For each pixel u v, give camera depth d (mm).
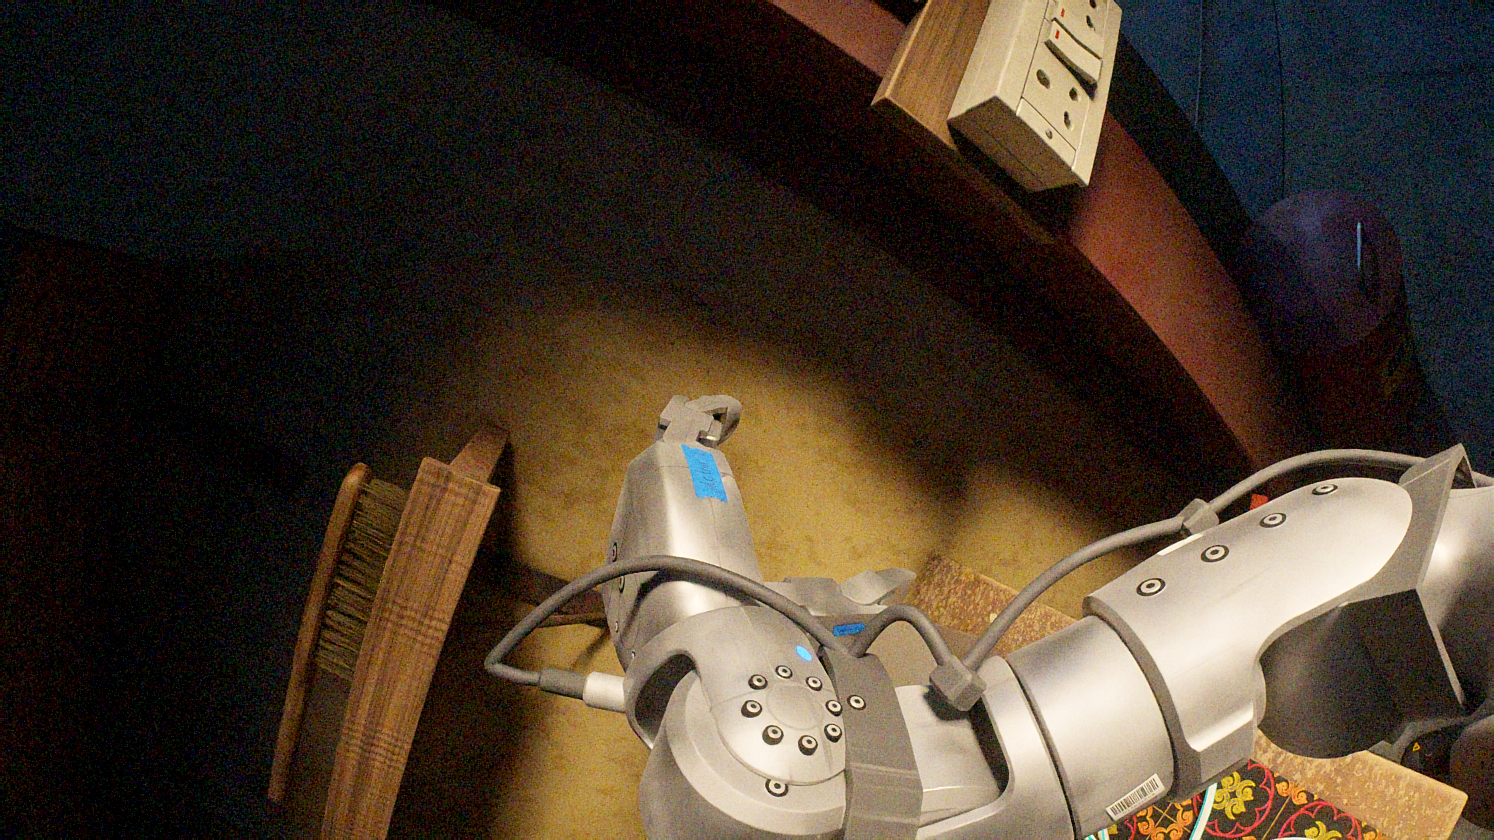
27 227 252
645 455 206
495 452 340
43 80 227
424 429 432
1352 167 756
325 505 406
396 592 246
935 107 301
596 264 466
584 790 508
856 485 573
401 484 429
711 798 103
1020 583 677
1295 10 907
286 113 355
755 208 507
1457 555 61
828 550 570
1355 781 160
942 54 300
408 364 422
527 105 429
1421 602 58
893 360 572
